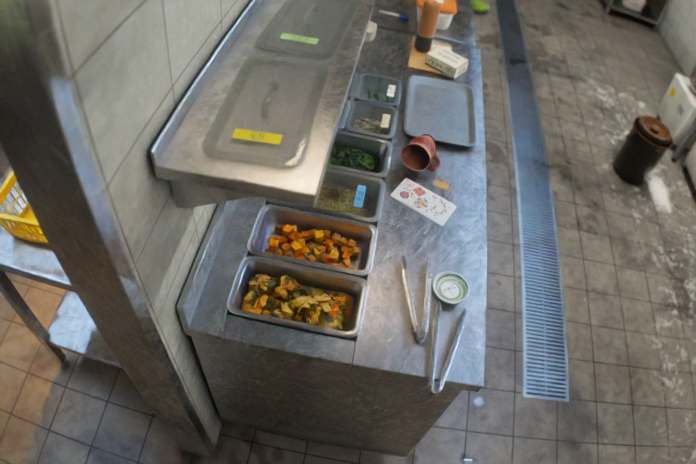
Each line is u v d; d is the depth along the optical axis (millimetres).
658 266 2569
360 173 1541
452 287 1312
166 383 1153
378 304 1269
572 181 2911
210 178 832
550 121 3263
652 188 2980
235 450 1785
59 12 478
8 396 1752
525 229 2626
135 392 1871
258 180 832
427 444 1877
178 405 1278
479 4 4085
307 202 840
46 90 499
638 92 3729
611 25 4516
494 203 2718
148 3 682
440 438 1897
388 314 1254
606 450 1892
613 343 2234
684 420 1988
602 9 4754
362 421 1467
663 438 1929
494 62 3646
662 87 3873
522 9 4361
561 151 3076
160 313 1023
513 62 3687
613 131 3308
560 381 2091
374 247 1374
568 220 2705
